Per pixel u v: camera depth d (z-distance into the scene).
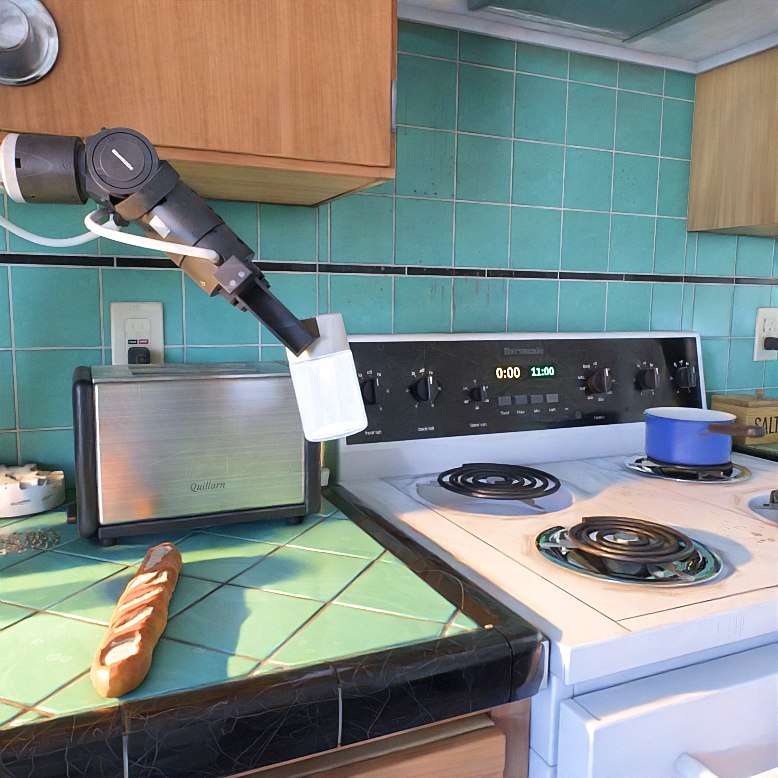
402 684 0.512
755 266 1.474
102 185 0.591
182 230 0.605
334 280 1.103
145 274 0.990
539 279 1.261
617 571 0.806
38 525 0.829
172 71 0.695
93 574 0.686
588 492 1.012
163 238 0.611
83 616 0.597
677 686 0.597
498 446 1.161
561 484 1.054
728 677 0.612
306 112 0.753
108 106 0.675
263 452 0.808
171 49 0.692
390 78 0.788
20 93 0.645
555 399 1.205
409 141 1.127
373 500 0.958
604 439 1.251
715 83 1.312
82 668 0.514
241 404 0.791
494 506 1.108
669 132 1.339
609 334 1.273
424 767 0.528
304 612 0.610
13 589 0.649
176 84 0.698
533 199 1.234
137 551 0.749
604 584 0.685
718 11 1.098
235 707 0.465
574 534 0.774
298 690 0.484
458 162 1.167
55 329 0.952
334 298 1.107
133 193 0.594
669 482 1.074
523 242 1.236
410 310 1.163
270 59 0.732
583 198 1.277
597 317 1.322
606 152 1.286
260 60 0.728
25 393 0.946
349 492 0.965
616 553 0.714
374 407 1.074
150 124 0.692
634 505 0.951
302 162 0.769
